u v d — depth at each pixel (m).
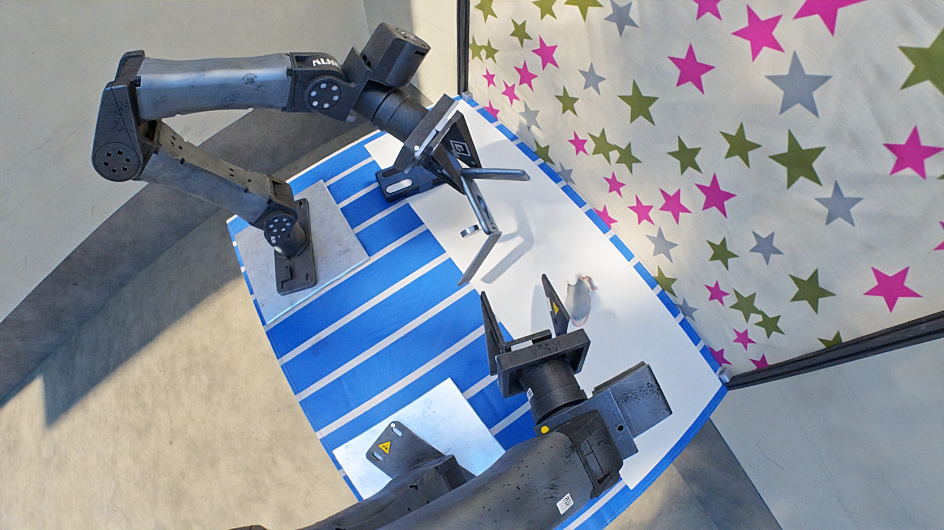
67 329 1.293
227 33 1.010
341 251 0.583
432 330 0.536
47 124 0.683
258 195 0.422
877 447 0.310
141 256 1.470
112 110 0.196
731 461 0.766
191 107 0.264
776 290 0.332
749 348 0.414
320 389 0.494
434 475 0.292
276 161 1.734
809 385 0.447
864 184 0.178
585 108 0.493
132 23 0.704
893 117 0.131
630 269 0.574
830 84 0.168
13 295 0.904
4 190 0.664
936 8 0.073
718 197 0.364
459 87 0.745
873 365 0.304
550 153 0.644
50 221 0.907
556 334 0.412
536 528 0.147
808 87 0.188
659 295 0.555
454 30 0.915
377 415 0.480
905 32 0.096
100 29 0.632
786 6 0.164
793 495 0.546
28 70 0.525
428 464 0.347
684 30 0.272
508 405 0.486
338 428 0.469
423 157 0.416
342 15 1.282
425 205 0.629
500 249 0.591
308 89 0.318
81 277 1.206
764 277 0.344
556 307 0.389
